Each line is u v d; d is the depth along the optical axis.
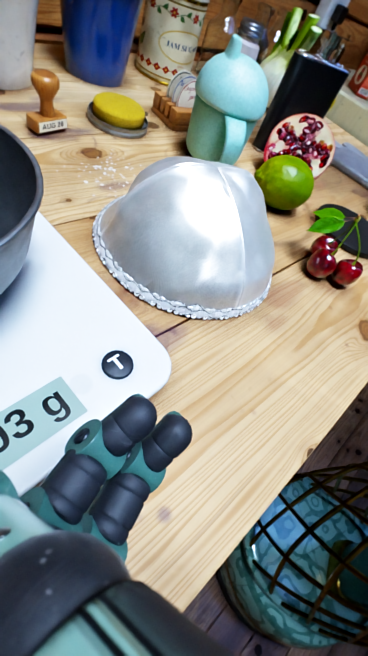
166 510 0.158
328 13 0.728
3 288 0.144
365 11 0.841
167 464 0.091
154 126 0.398
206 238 0.217
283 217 0.365
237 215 0.220
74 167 0.297
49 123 0.305
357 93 0.671
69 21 0.364
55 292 0.187
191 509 0.162
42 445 0.140
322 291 0.305
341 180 0.492
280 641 0.687
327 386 0.238
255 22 0.448
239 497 0.172
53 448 0.140
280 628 0.664
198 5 0.424
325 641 0.667
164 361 0.183
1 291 0.144
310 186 0.336
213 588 0.807
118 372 0.168
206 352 0.221
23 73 0.340
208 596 0.795
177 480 0.168
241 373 0.220
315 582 0.535
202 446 0.182
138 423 0.080
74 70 0.407
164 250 0.217
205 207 0.214
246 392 0.213
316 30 0.452
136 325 0.192
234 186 0.223
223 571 0.788
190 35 0.451
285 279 0.298
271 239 0.262
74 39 0.377
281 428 0.205
